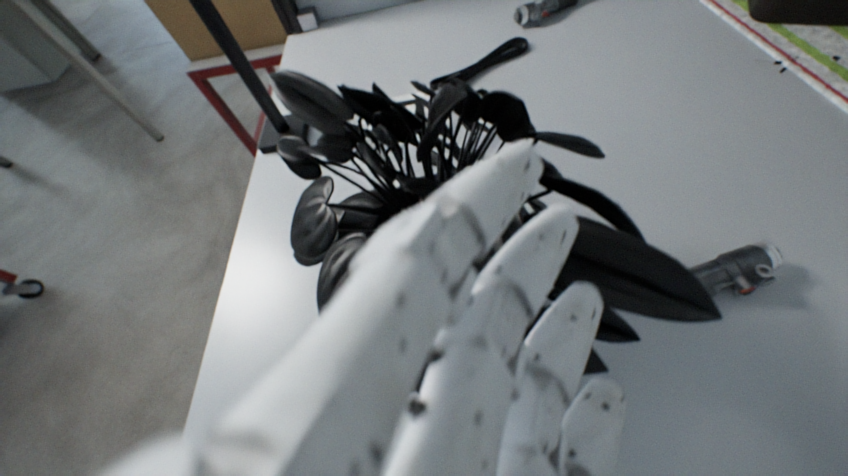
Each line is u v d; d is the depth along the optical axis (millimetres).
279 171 421
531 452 55
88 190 1591
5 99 2213
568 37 478
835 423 219
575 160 362
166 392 1025
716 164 333
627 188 334
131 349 1119
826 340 243
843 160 315
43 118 2009
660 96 392
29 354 1167
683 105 380
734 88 382
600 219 320
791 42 402
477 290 64
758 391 233
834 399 225
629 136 368
